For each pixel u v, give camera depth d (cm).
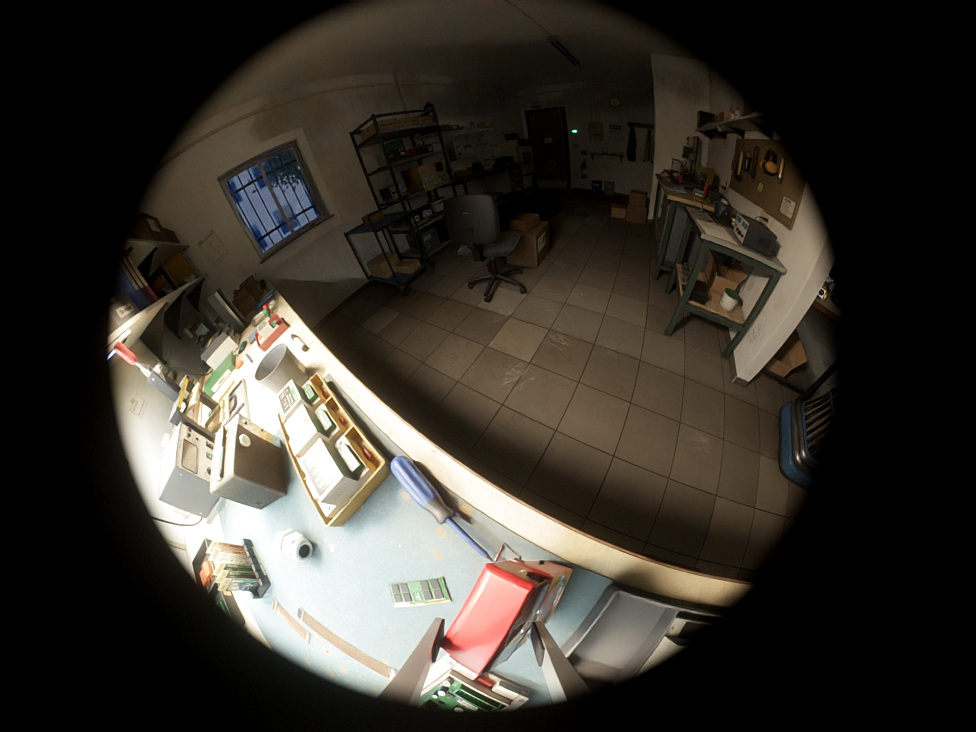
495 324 172.3
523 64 176.9
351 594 13.8
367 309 230.9
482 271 232.1
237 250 126.8
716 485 60.4
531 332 159.3
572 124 326.5
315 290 212.7
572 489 86.7
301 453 22.5
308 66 66.9
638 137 268.7
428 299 215.8
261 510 21.0
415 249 273.3
